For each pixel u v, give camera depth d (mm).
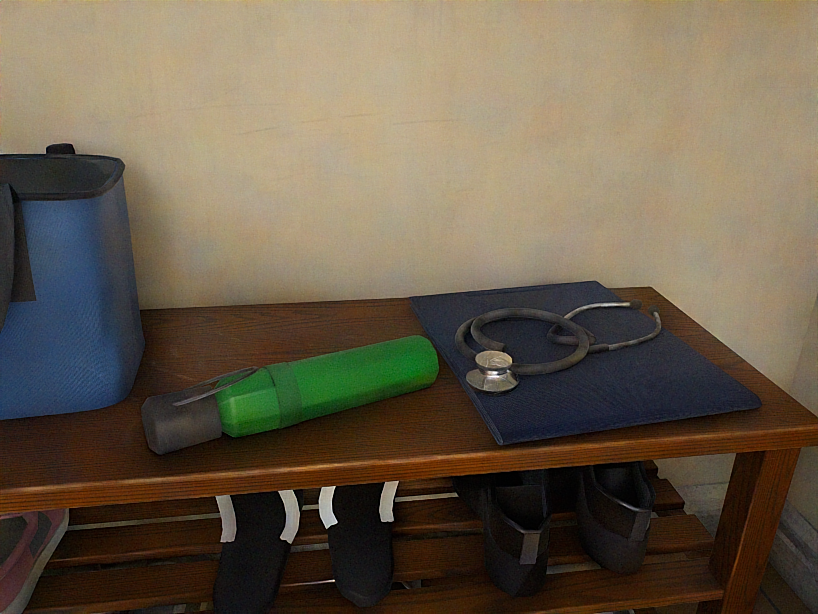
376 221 786
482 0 706
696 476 1020
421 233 800
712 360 666
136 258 763
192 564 669
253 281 794
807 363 941
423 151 761
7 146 696
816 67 788
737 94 787
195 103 706
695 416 566
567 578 658
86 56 673
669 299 887
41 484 480
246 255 780
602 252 845
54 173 625
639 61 755
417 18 704
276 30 689
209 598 639
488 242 817
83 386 558
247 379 522
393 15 699
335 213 775
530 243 826
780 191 846
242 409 510
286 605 624
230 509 693
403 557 681
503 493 664
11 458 507
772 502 601
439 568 668
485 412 554
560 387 586
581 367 619
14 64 667
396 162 761
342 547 674
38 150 702
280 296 806
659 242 851
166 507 745
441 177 776
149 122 707
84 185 635
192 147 723
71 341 537
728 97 787
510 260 831
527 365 591
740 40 762
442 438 538
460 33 716
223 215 757
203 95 704
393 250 803
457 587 646
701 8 741
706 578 660
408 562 674
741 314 913
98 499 487
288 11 683
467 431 547
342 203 772
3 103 680
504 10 713
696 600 646
